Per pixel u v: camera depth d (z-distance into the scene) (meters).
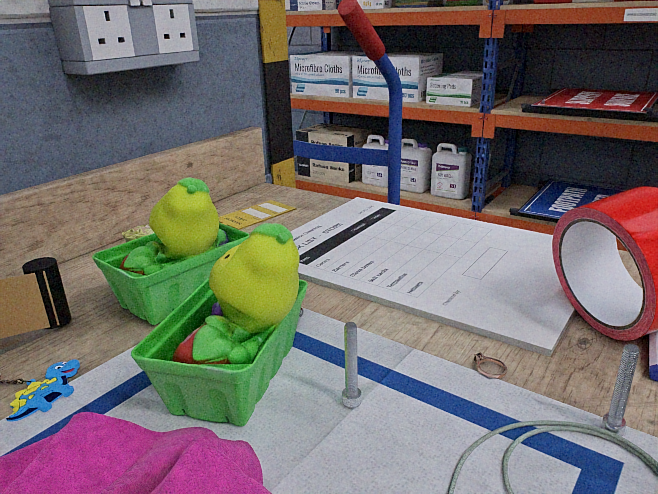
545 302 0.436
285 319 0.340
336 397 0.344
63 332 0.427
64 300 0.427
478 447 0.302
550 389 0.348
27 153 0.528
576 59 2.760
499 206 2.769
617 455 0.294
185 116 0.679
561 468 0.287
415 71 2.729
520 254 0.520
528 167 3.092
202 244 0.423
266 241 0.307
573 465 0.289
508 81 2.988
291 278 0.315
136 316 0.446
